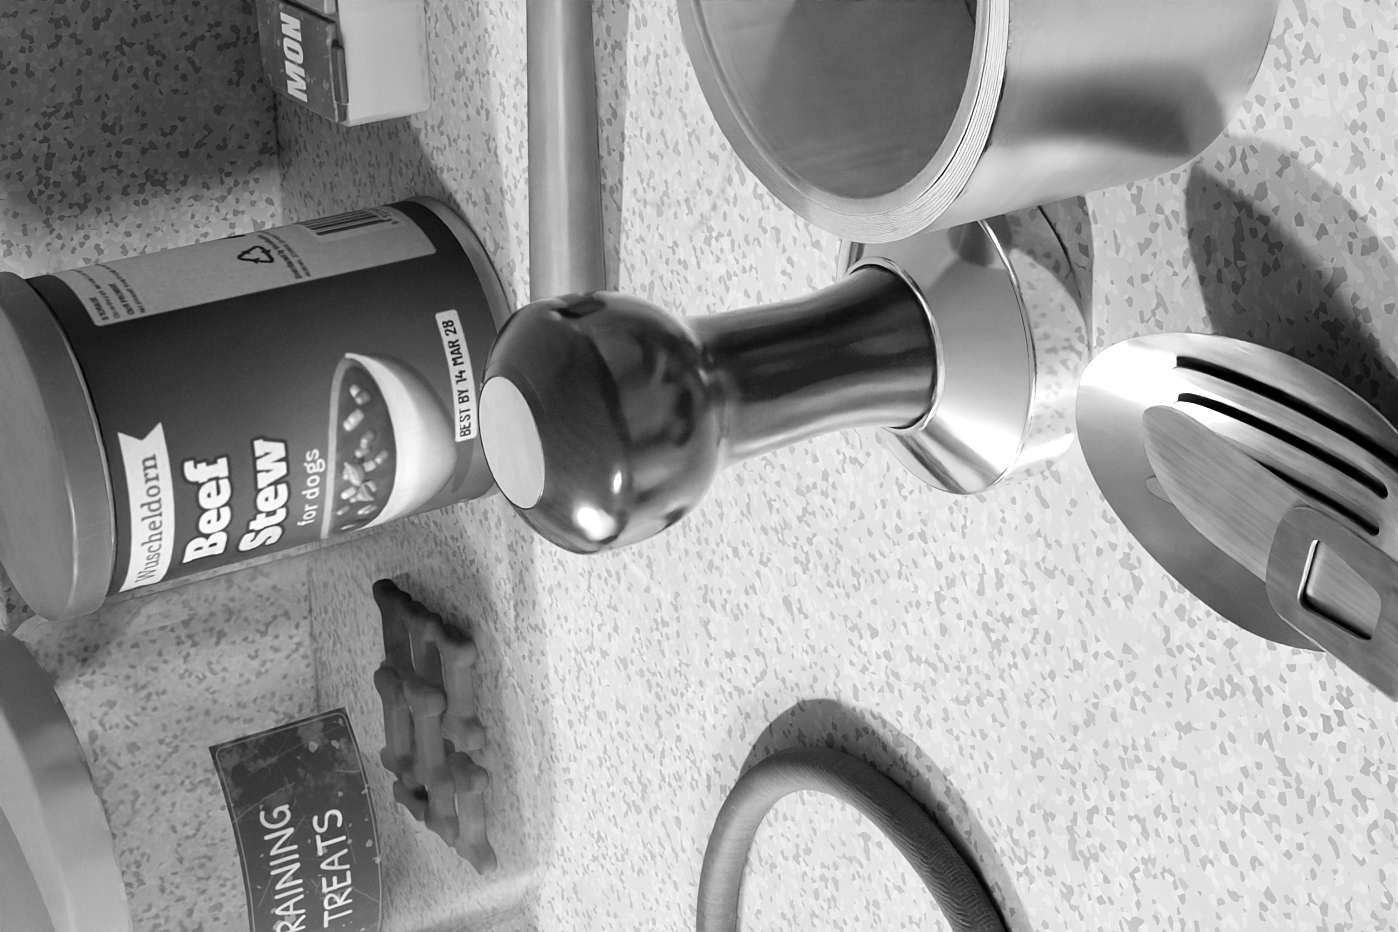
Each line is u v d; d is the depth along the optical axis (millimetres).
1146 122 405
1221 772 459
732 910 619
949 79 459
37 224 720
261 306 626
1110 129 402
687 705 621
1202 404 424
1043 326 456
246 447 619
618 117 583
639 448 429
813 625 564
